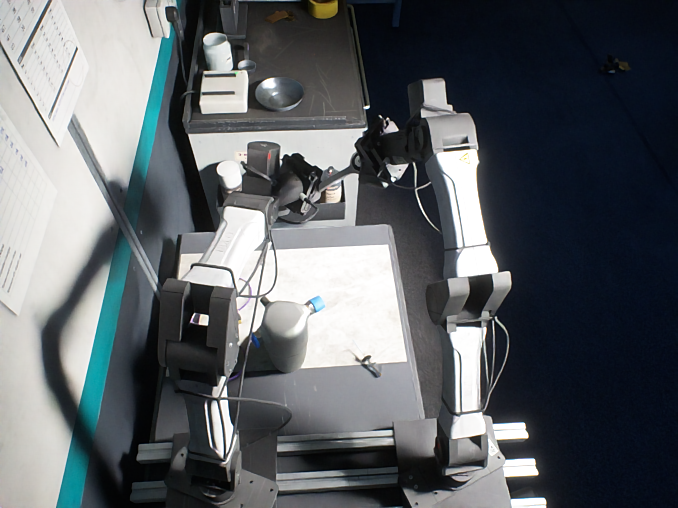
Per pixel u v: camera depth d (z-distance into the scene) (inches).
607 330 82.81
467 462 33.15
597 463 70.64
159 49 54.30
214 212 67.41
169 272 54.03
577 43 131.20
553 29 134.76
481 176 102.44
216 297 24.81
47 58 29.63
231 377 42.22
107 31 39.65
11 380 24.88
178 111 61.39
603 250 92.33
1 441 23.88
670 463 70.91
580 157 106.42
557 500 67.75
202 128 55.69
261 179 33.06
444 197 28.40
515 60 126.12
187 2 69.49
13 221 25.40
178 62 62.60
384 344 44.28
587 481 69.24
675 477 69.85
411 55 126.22
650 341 81.85
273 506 35.36
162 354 25.66
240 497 35.28
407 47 128.19
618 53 129.03
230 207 31.06
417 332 81.69
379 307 46.42
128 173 42.84
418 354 79.46
